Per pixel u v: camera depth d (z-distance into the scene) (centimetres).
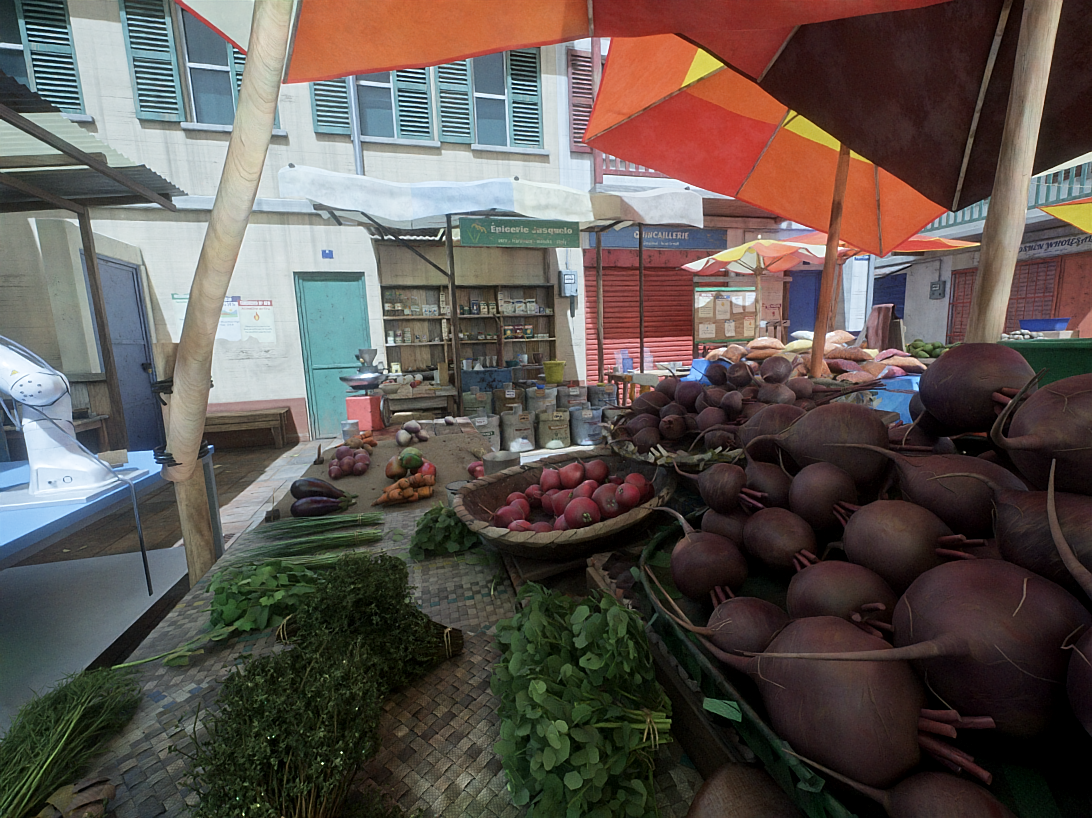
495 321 614.2
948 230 941.0
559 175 615.3
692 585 46.4
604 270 660.0
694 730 40.1
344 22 140.0
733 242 699.3
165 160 498.7
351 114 534.4
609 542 72.2
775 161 255.7
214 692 54.0
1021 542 30.3
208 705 52.2
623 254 655.1
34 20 459.3
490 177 591.8
